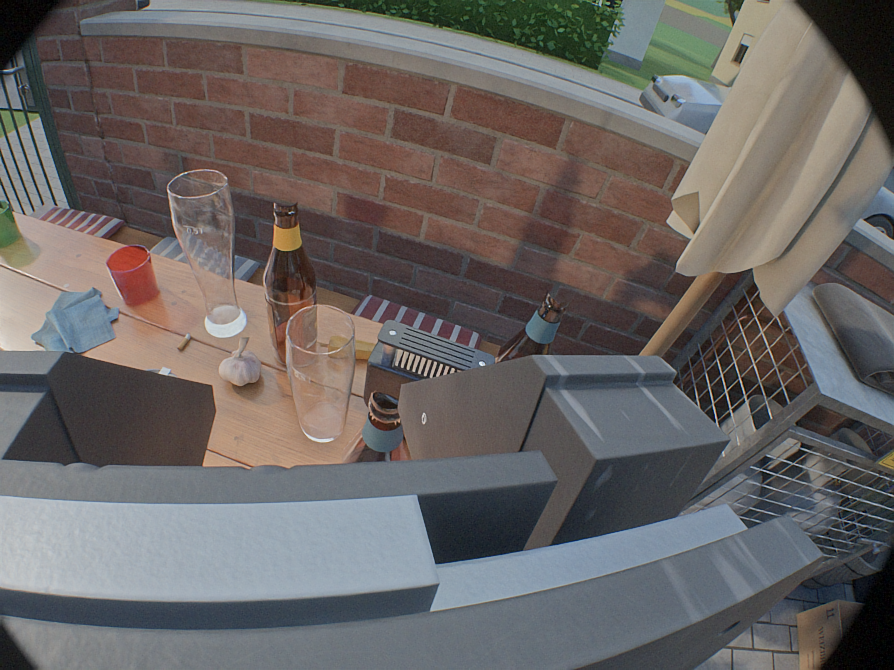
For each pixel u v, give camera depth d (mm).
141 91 955
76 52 890
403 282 1220
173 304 655
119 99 984
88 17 843
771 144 423
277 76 872
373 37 815
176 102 965
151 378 75
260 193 1117
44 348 547
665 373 63
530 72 824
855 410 584
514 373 66
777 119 398
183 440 95
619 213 909
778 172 459
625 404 57
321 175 1036
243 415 551
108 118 1037
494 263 1097
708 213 515
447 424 97
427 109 857
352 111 899
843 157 366
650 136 766
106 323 596
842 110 343
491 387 74
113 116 1031
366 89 854
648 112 819
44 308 595
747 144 434
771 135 414
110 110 1016
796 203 431
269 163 1044
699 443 51
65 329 547
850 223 418
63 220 1133
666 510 59
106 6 879
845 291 723
